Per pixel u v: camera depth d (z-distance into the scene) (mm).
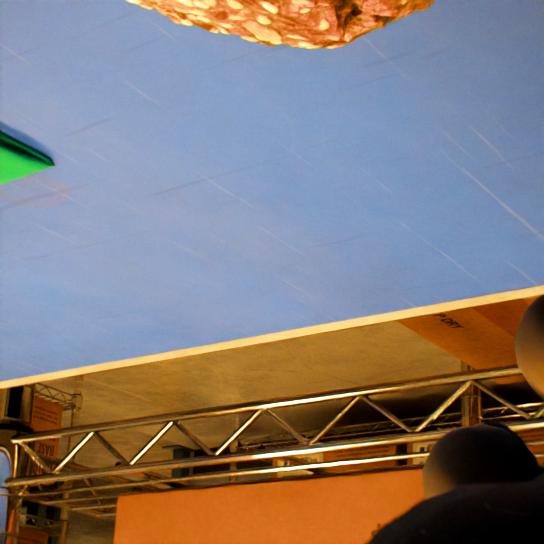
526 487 71
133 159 402
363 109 363
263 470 703
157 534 753
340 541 676
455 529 67
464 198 419
